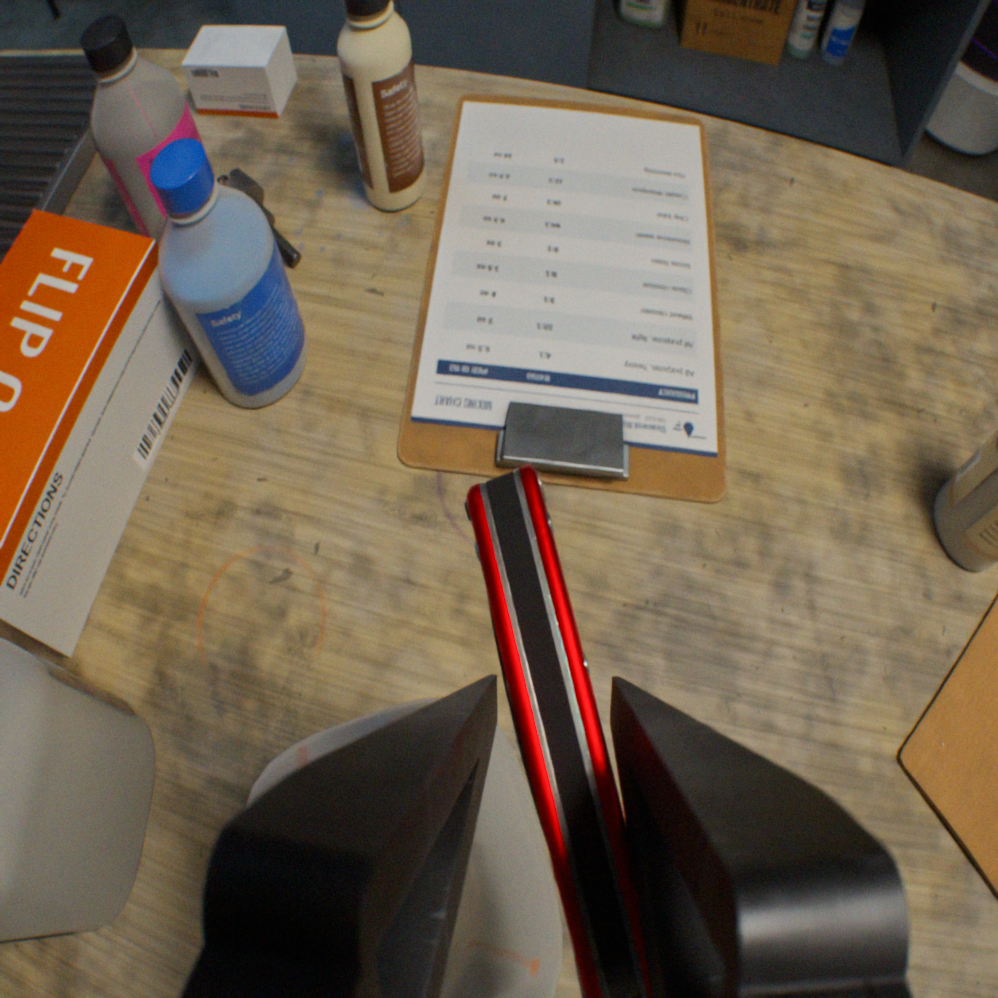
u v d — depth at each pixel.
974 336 0.486
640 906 0.109
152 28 2.110
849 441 0.456
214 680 0.412
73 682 0.326
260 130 0.585
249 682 0.411
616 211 0.528
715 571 0.427
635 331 0.487
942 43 1.420
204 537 0.446
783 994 0.061
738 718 0.394
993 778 0.363
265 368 0.446
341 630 0.422
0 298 0.402
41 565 0.375
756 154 0.556
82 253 0.410
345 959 0.066
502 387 0.474
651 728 0.108
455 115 0.574
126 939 0.357
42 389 0.374
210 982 0.064
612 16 1.843
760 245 0.519
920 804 0.368
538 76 1.744
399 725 0.109
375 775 0.090
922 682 0.394
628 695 0.125
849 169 0.550
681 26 1.775
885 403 0.466
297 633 0.422
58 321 0.391
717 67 1.755
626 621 0.418
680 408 0.464
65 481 0.382
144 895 0.366
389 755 0.097
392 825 0.077
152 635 0.423
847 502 0.440
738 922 0.062
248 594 0.431
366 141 0.485
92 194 0.570
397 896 0.078
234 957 0.067
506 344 0.486
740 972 0.061
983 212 0.534
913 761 0.373
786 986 0.061
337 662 0.415
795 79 1.740
